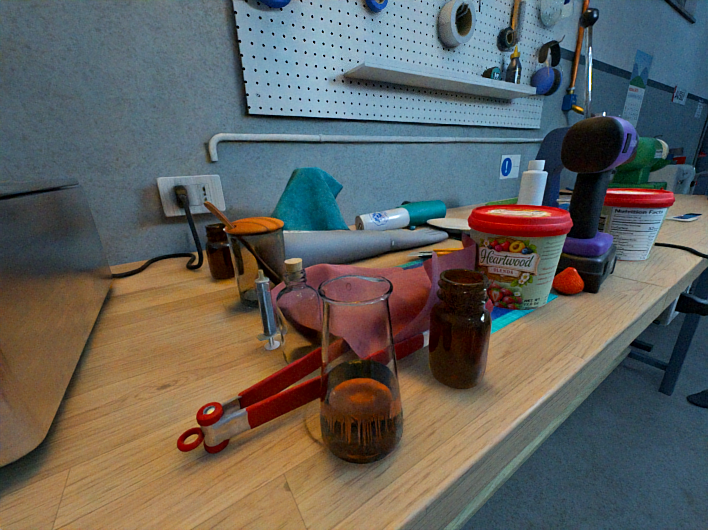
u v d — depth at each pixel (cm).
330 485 17.0
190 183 61.6
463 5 85.3
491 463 19.6
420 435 19.9
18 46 47.6
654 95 205.5
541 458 109.1
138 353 30.4
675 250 54.5
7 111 48.6
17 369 17.7
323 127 79.1
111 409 23.3
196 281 49.6
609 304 36.1
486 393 23.2
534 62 119.0
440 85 89.8
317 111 75.0
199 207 63.7
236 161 69.5
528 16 110.2
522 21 109.0
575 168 36.5
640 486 98.5
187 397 24.2
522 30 110.3
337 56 74.4
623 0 150.1
